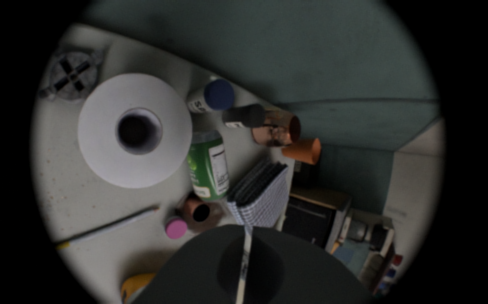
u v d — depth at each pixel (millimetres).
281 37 197
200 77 259
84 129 90
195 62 311
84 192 150
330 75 267
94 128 96
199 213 276
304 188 1249
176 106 145
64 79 110
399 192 863
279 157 471
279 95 437
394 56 147
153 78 125
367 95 295
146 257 214
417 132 394
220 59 290
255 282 65
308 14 141
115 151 110
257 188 316
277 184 350
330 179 1341
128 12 151
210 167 220
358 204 1110
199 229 290
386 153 989
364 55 177
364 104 347
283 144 321
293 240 67
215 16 172
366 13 106
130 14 156
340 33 155
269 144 339
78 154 144
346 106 398
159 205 231
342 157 1281
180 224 235
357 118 473
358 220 859
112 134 107
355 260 1003
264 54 251
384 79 212
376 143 821
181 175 255
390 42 128
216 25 191
